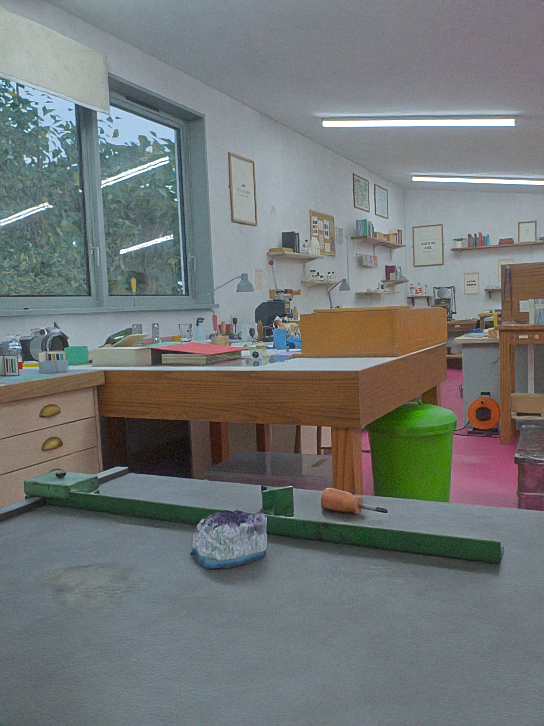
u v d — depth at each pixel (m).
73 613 0.587
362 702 0.435
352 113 5.887
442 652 0.493
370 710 0.426
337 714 0.423
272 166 6.407
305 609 0.576
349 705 0.432
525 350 5.198
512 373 4.971
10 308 3.700
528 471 2.940
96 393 2.559
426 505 0.855
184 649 0.516
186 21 3.927
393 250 10.150
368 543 0.714
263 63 4.637
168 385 2.429
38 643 0.534
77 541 0.778
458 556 0.670
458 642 0.506
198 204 5.325
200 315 5.252
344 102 5.524
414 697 0.438
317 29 3.870
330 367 2.206
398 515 0.820
